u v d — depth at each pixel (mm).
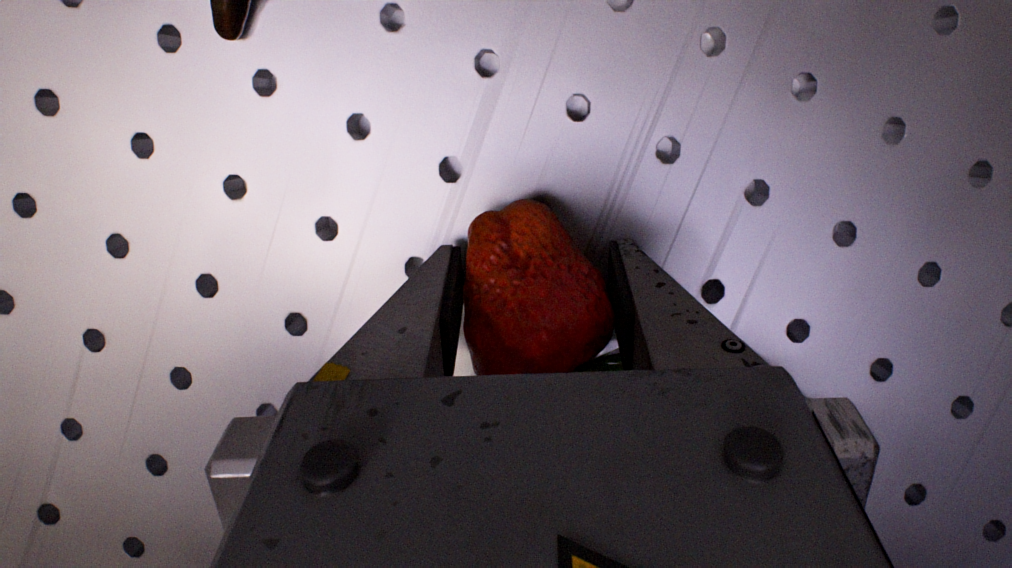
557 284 155
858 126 171
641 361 136
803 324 187
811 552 62
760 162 174
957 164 173
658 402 80
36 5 169
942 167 173
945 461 189
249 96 173
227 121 174
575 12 167
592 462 72
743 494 68
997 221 176
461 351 186
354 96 172
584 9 167
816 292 180
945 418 187
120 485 196
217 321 185
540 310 151
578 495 69
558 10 167
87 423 192
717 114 171
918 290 180
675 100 171
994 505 192
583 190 176
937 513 193
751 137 172
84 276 183
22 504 198
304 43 170
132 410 191
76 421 199
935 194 174
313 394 83
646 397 81
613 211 177
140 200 179
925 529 194
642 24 167
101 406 191
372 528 66
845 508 66
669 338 131
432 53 170
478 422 78
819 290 180
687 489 69
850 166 173
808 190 175
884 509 193
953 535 194
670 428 76
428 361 129
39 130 176
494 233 161
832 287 180
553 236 160
